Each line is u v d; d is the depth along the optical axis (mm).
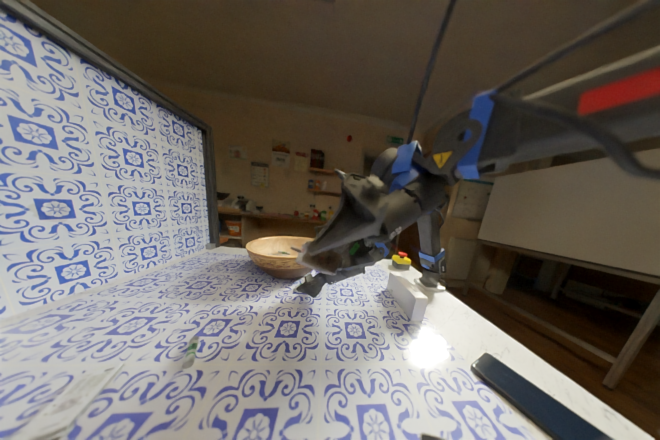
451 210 1968
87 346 239
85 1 1272
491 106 139
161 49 1633
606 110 108
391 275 507
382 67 1556
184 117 537
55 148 305
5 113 256
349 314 380
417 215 197
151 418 172
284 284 485
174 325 293
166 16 1316
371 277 610
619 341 1434
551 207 1260
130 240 435
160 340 261
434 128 2367
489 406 220
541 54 1284
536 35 1163
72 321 278
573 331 1505
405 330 347
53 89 297
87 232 356
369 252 245
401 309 424
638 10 88
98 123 357
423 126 2478
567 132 120
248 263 611
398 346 303
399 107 2104
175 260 567
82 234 349
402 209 186
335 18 1197
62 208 319
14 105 263
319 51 1466
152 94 433
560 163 3240
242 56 1608
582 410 228
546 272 2410
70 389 182
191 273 488
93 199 360
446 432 188
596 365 1135
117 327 276
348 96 2007
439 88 1728
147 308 327
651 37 1101
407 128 2529
